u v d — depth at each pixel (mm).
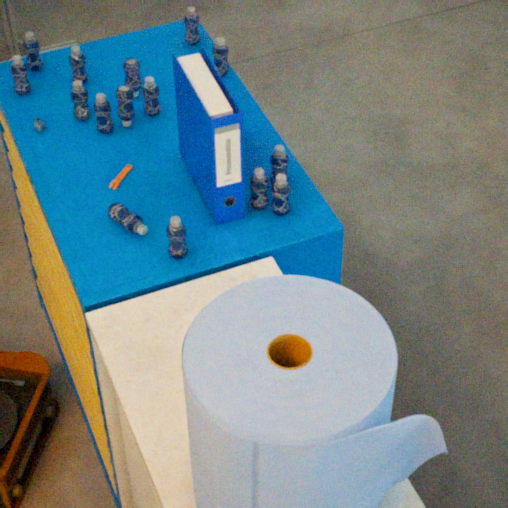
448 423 3322
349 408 1662
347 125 4418
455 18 4998
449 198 4083
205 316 1806
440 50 4808
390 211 4033
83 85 2937
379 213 4026
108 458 2920
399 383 3438
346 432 1639
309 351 1764
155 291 2398
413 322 3627
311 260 2545
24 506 3124
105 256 2451
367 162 4244
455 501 3121
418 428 1723
